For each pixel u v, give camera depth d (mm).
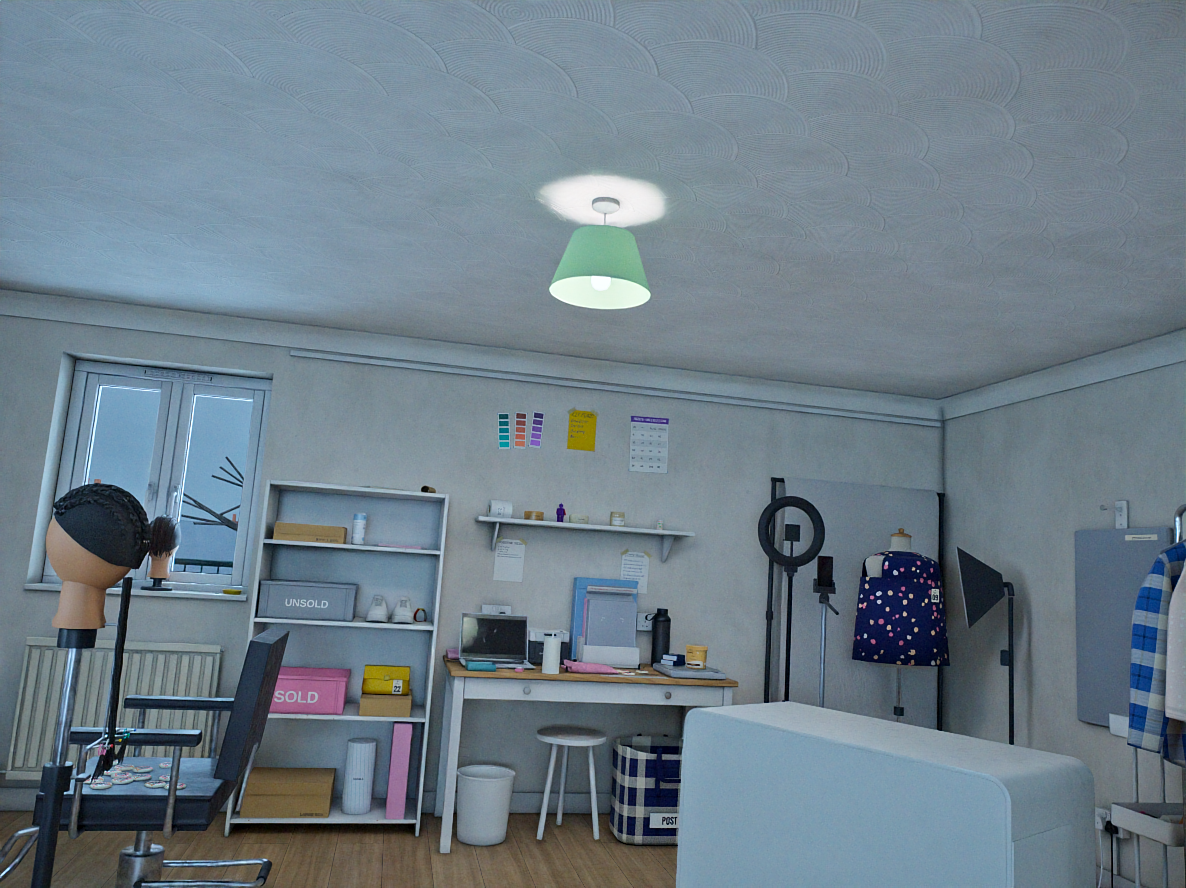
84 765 2374
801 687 4475
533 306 3677
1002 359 4024
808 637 4518
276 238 3069
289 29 1829
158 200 2796
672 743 4218
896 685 4205
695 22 1718
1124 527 3696
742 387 4759
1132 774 3555
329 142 2323
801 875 1866
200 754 3873
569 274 2436
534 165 2378
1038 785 1641
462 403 4430
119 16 1823
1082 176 2239
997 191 2353
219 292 3773
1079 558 3900
